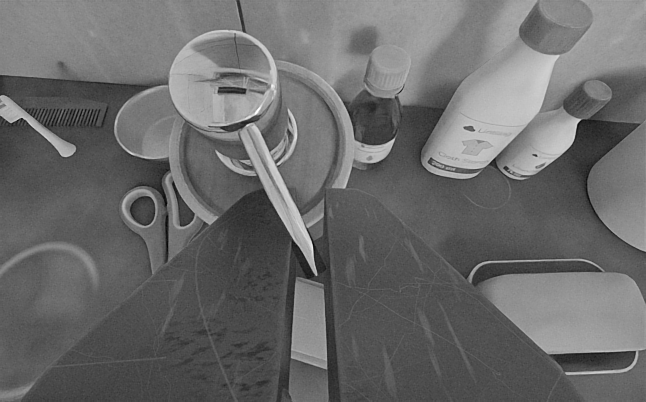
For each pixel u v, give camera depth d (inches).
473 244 11.67
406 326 2.08
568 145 10.80
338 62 12.47
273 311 2.16
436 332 2.05
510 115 9.19
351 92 13.89
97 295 10.61
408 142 13.44
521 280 9.10
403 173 12.82
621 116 14.01
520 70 8.06
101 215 11.76
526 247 11.68
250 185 4.76
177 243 10.97
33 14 11.52
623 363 9.34
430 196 12.43
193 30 11.64
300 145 4.78
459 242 11.69
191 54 2.97
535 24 7.20
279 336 1.99
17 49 13.07
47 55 13.24
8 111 10.34
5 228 11.47
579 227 12.06
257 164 2.93
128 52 12.78
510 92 8.64
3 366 9.70
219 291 2.31
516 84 8.37
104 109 13.60
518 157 11.81
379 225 3.11
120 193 12.14
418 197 12.40
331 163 4.78
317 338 8.64
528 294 8.95
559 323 8.65
